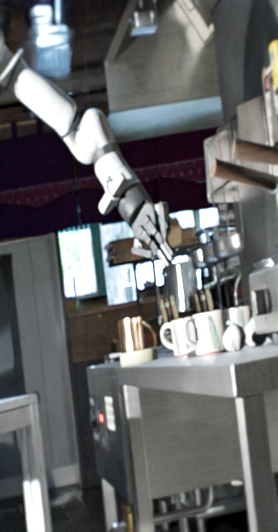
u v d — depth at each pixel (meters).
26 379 9.626
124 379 3.014
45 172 8.447
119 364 3.434
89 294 11.102
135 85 6.487
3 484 9.551
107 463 3.708
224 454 3.239
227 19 4.026
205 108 6.837
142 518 3.105
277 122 3.182
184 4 6.363
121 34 5.946
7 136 10.760
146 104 6.491
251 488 1.693
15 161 8.416
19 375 9.619
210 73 6.558
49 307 9.688
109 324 9.225
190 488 3.219
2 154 8.398
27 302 9.662
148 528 3.106
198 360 2.232
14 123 8.395
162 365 2.378
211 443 3.235
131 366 2.866
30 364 9.638
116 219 8.456
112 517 4.054
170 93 6.516
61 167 8.460
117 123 6.772
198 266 4.064
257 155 1.893
